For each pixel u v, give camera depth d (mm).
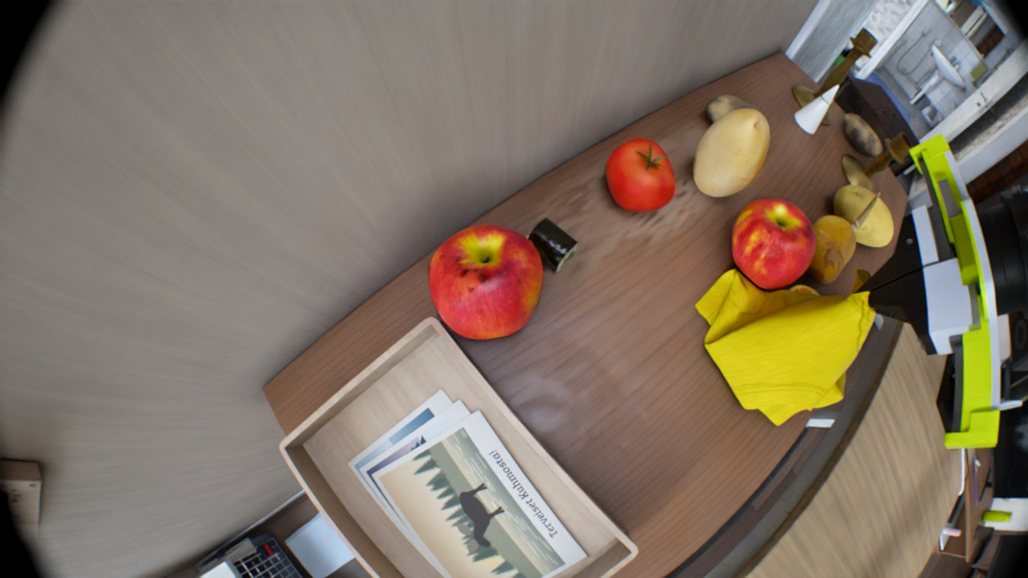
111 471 118
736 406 254
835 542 214
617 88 252
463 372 255
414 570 211
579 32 168
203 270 123
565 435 249
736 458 242
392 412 246
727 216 300
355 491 228
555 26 154
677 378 261
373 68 115
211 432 230
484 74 160
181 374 153
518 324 227
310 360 259
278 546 821
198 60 57
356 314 270
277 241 154
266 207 132
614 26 178
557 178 305
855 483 232
